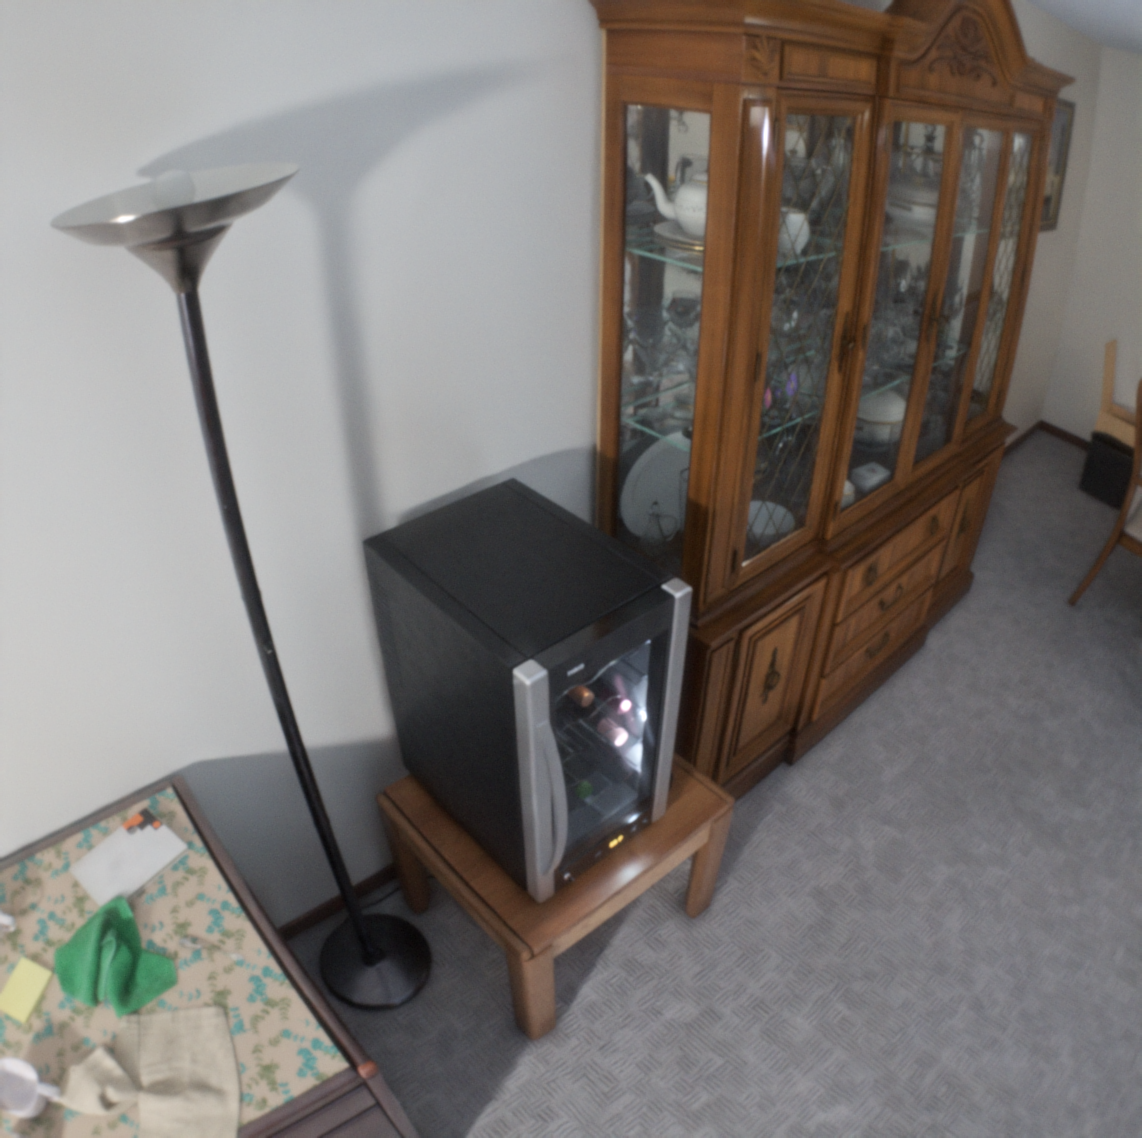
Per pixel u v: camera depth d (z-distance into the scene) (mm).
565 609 1379
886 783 2446
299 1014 1106
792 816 2359
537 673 1253
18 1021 997
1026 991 1784
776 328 1628
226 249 1183
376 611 1625
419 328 1506
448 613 1369
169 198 885
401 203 1356
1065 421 4467
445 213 1425
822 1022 1793
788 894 2130
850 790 2432
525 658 1283
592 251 1699
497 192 1476
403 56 1213
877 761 2525
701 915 2087
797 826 2327
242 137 1108
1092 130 3534
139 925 1204
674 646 1477
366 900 2110
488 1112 1614
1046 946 1891
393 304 1444
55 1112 878
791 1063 1704
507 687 1297
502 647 1301
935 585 2923
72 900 1223
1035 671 2843
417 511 1700
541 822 1443
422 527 1580
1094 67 3269
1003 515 3768
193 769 1570
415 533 1563
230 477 1140
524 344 1694
